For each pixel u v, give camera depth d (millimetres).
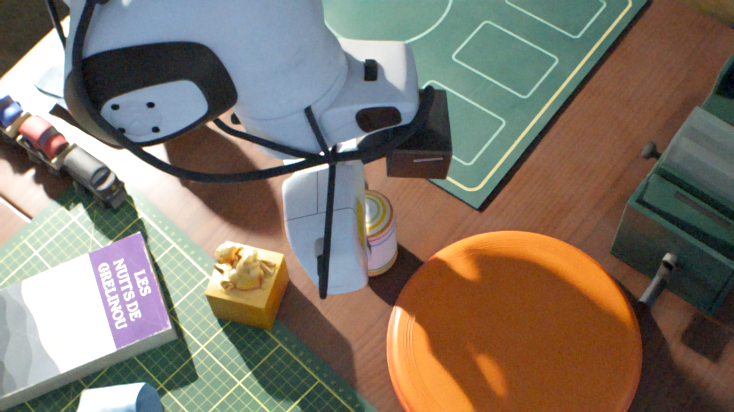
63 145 843
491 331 769
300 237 637
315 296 809
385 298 806
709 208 766
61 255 833
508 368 755
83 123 558
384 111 604
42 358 766
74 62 519
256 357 785
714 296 758
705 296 767
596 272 789
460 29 922
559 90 887
